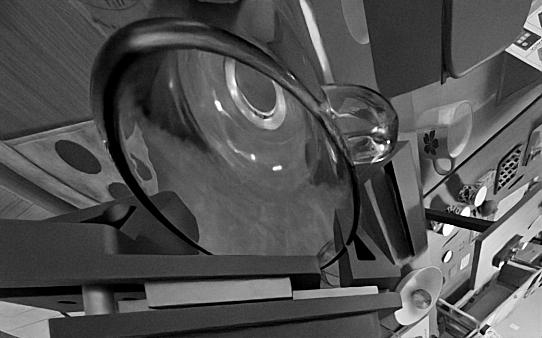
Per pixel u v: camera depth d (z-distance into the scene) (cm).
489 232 46.3
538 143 79.1
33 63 16.3
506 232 50.0
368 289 8.1
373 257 10.5
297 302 6.2
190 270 5.3
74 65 17.3
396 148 34.3
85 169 20.1
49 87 17.2
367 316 7.5
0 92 16.3
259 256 6.0
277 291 6.3
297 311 6.2
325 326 6.9
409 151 34.5
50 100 17.6
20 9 15.0
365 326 7.4
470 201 72.2
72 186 20.3
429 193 66.1
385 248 47.5
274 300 6.5
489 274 61.1
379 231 42.9
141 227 5.8
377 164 34.9
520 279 296.9
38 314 31.1
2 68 15.8
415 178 38.5
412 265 61.8
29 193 19.6
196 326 5.2
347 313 7.0
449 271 105.9
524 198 47.2
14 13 15.0
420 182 44.8
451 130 49.3
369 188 34.5
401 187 37.9
